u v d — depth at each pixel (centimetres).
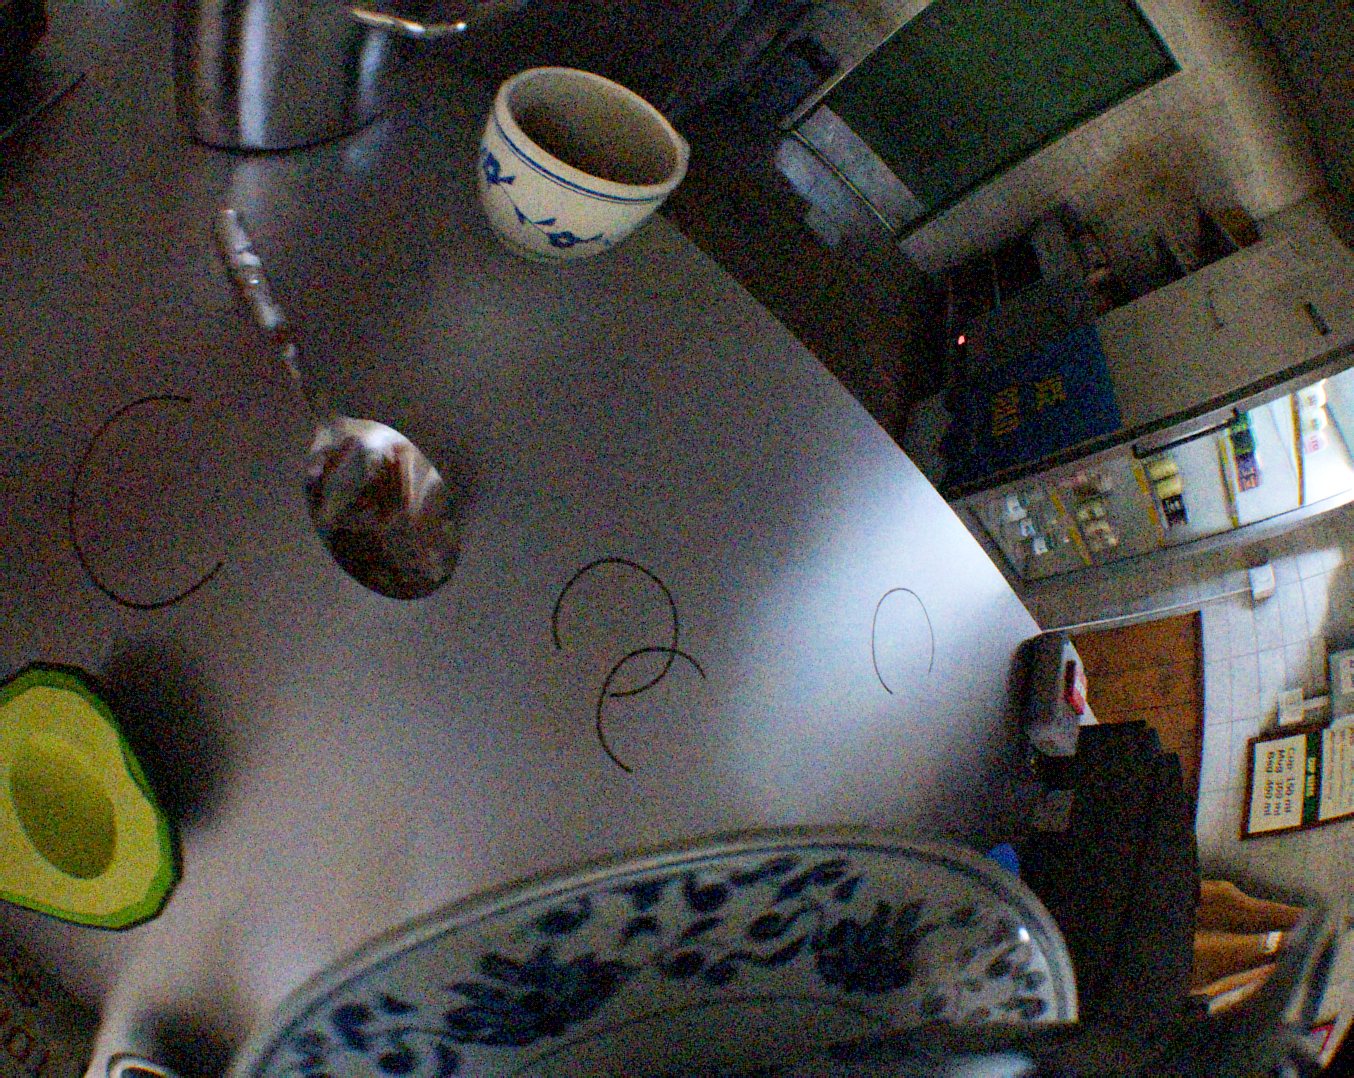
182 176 12.9
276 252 15.2
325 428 14.1
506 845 15.0
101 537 10.3
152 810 7.4
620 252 23.8
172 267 12.7
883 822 23.9
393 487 15.8
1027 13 122.6
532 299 20.6
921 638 28.7
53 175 8.6
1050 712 32.5
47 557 8.9
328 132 16.1
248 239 14.3
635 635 19.4
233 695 11.9
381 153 18.3
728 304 26.8
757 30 133.8
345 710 13.7
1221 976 33.5
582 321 21.7
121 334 11.4
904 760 25.7
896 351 217.4
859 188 249.2
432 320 18.1
